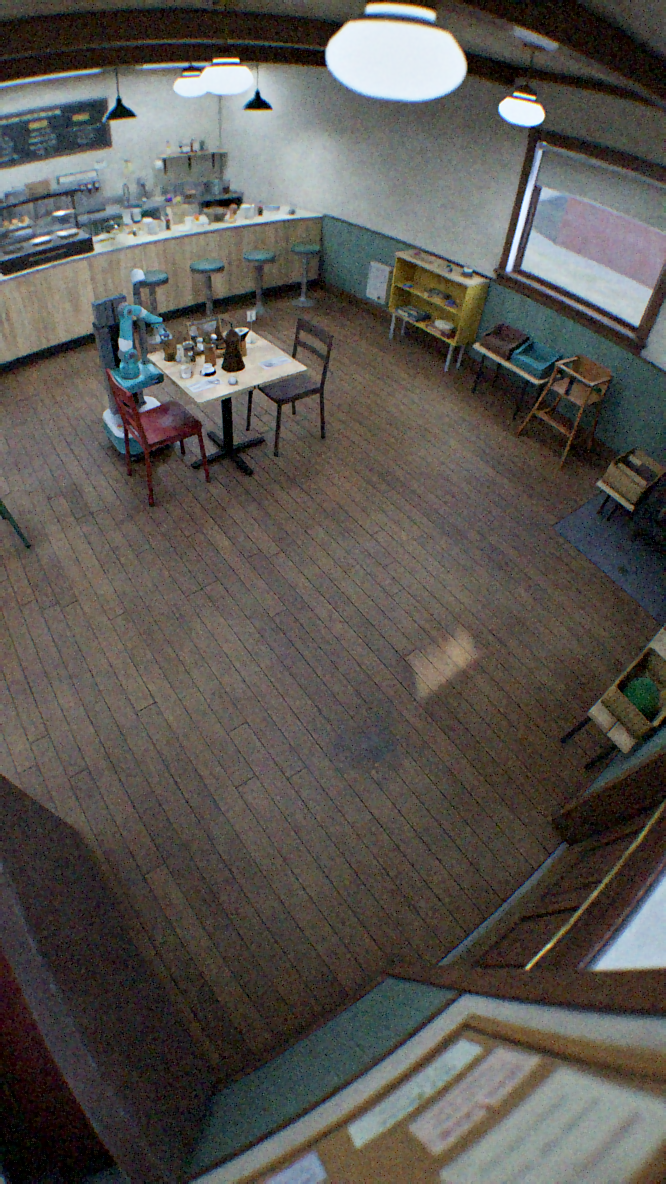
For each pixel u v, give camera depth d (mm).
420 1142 468
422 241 4294
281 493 3387
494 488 3508
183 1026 1580
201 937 1802
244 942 1797
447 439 3853
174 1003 1634
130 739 2322
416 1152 448
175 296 4985
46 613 2747
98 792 2156
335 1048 1169
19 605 2778
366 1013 1337
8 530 3142
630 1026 435
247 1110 1025
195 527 3176
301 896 1917
